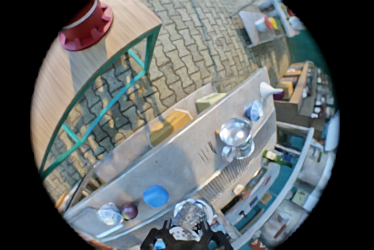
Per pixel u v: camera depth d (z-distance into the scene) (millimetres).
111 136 944
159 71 1011
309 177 283
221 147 472
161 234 123
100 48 220
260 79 510
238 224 2031
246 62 1460
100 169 786
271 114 587
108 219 238
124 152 861
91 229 277
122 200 333
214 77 1272
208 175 480
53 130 196
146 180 359
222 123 444
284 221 209
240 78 712
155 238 117
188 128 384
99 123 872
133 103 980
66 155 473
